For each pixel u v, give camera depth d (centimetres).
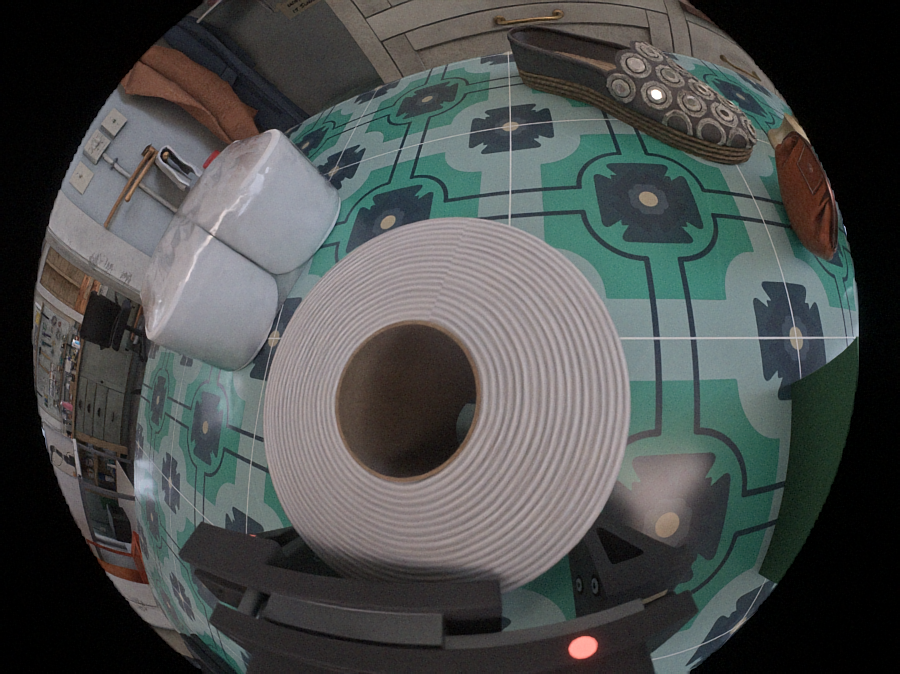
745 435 11.2
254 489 21.7
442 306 8.6
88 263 40.7
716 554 9.5
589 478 5.9
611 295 16.8
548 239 19.4
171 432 30.1
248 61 64.4
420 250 9.5
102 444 179.1
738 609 6.2
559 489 6.1
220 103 57.6
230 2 34.5
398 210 25.2
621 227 17.7
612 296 16.7
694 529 10.8
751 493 9.8
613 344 6.7
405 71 45.8
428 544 6.7
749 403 11.6
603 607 6.2
